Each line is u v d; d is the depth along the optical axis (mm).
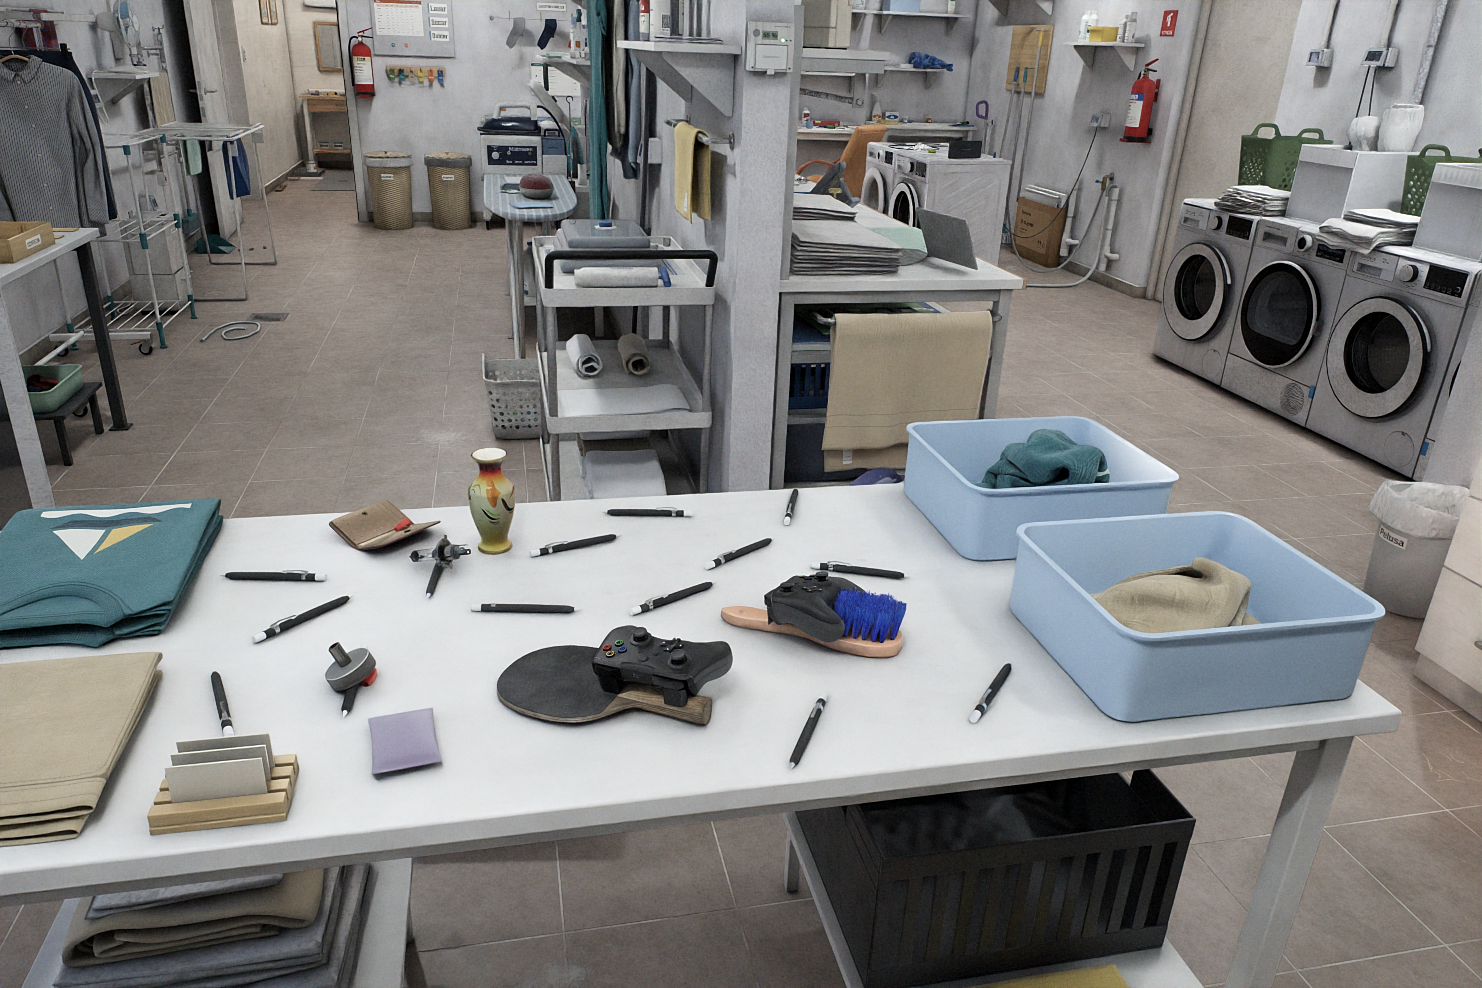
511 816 1027
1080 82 7637
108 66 6044
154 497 3569
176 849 965
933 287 3002
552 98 5730
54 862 944
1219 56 6322
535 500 3662
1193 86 6546
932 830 1885
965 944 1564
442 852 1073
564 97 8756
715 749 1130
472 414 4464
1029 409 4805
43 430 4106
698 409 3094
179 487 3653
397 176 8344
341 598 1380
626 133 4040
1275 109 5892
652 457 3281
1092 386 5177
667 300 2830
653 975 1822
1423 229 4150
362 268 7090
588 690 1200
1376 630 3034
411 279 6832
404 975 1803
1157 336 5680
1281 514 3791
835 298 2978
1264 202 4878
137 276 5663
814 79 9131
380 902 1692
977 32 9205
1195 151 6584
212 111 7631
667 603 1416
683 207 2949
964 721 1194
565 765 1096
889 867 1465
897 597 1458
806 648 1326
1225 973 1872
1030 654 1333
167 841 973
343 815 1014
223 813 989
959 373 3023
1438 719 2629
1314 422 4605
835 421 3007
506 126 4933
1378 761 2461
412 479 3793
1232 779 2379
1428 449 4041
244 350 5211
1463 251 3980
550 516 1662
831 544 1606
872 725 1181
